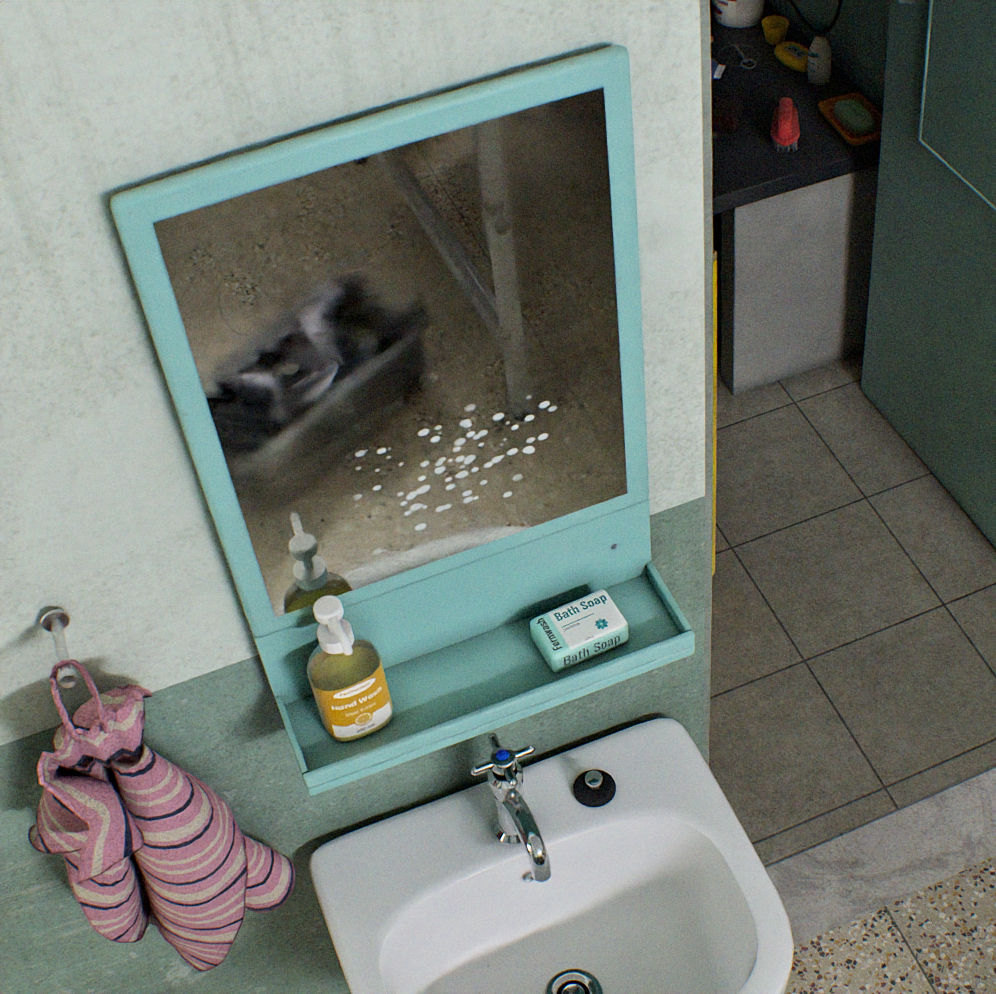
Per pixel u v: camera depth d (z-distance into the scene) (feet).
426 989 5.666
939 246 8.986
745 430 10.587
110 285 3.775
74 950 5.685
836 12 9.801
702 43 4.151
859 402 10.660
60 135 3.444
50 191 3.533
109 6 3.271
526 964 5.753
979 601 9.418
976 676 9.053
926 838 8.386
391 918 5.444
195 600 4.640
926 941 7.974
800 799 8.635
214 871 4.860
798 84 10.255
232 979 6.223
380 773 5.587
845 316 10.676
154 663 4.764
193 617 4.687
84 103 3.411
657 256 4.364
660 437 4.892
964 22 7.839
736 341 10.456
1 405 3.897
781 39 10.575
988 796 8.514
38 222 3.578
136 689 4.430
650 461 4.953
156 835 4.645
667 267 4.406
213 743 5.132
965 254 8.740
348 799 5.628
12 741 4.772
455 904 5.604
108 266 3.736
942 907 8.094
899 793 8.587
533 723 5.716
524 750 5.306
